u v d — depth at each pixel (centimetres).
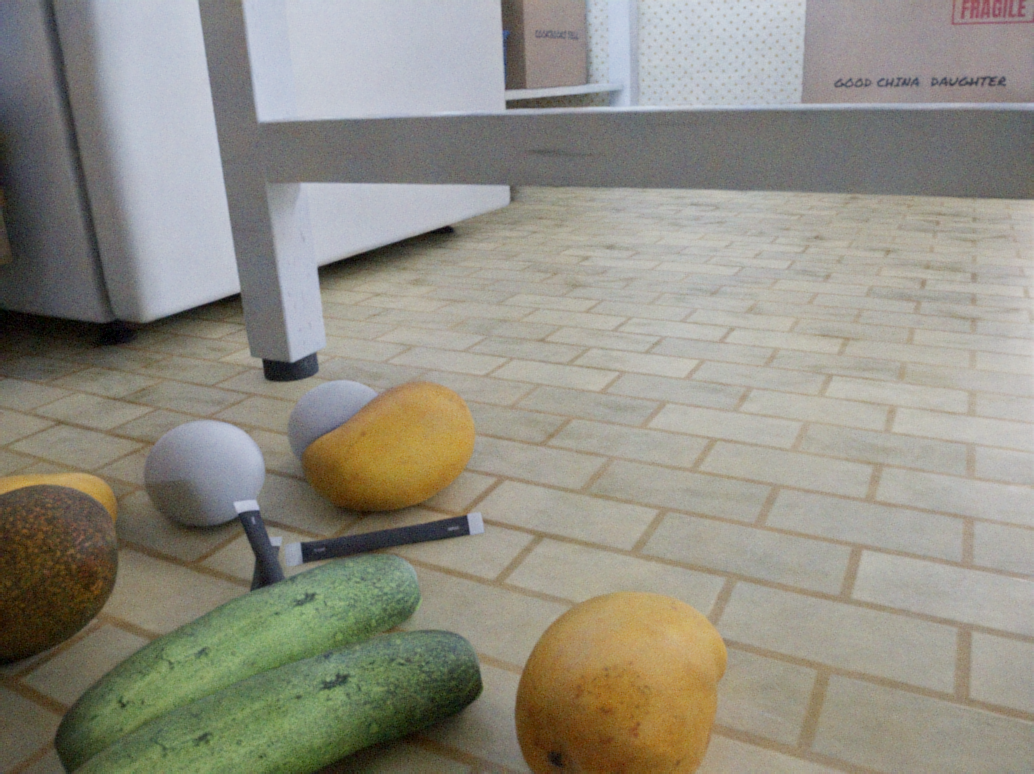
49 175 78.8
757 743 32.1
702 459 56.1
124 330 89.2
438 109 118.7
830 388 67.3
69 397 73.1
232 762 27.6
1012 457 54.1
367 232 108.0
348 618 36.9
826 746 31.8
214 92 67.0
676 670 28.1
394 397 50.9
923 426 59.4
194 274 84.0
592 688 27.0
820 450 56.6
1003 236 122.2
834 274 103.5
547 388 70.1
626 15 219.4
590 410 65.1
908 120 45.8
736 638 38.3
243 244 70.9
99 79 72.0
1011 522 46.5
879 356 74.0
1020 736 31.5
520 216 156.0
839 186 48.6
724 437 59.3
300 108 94.3
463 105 124.3
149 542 48.7
